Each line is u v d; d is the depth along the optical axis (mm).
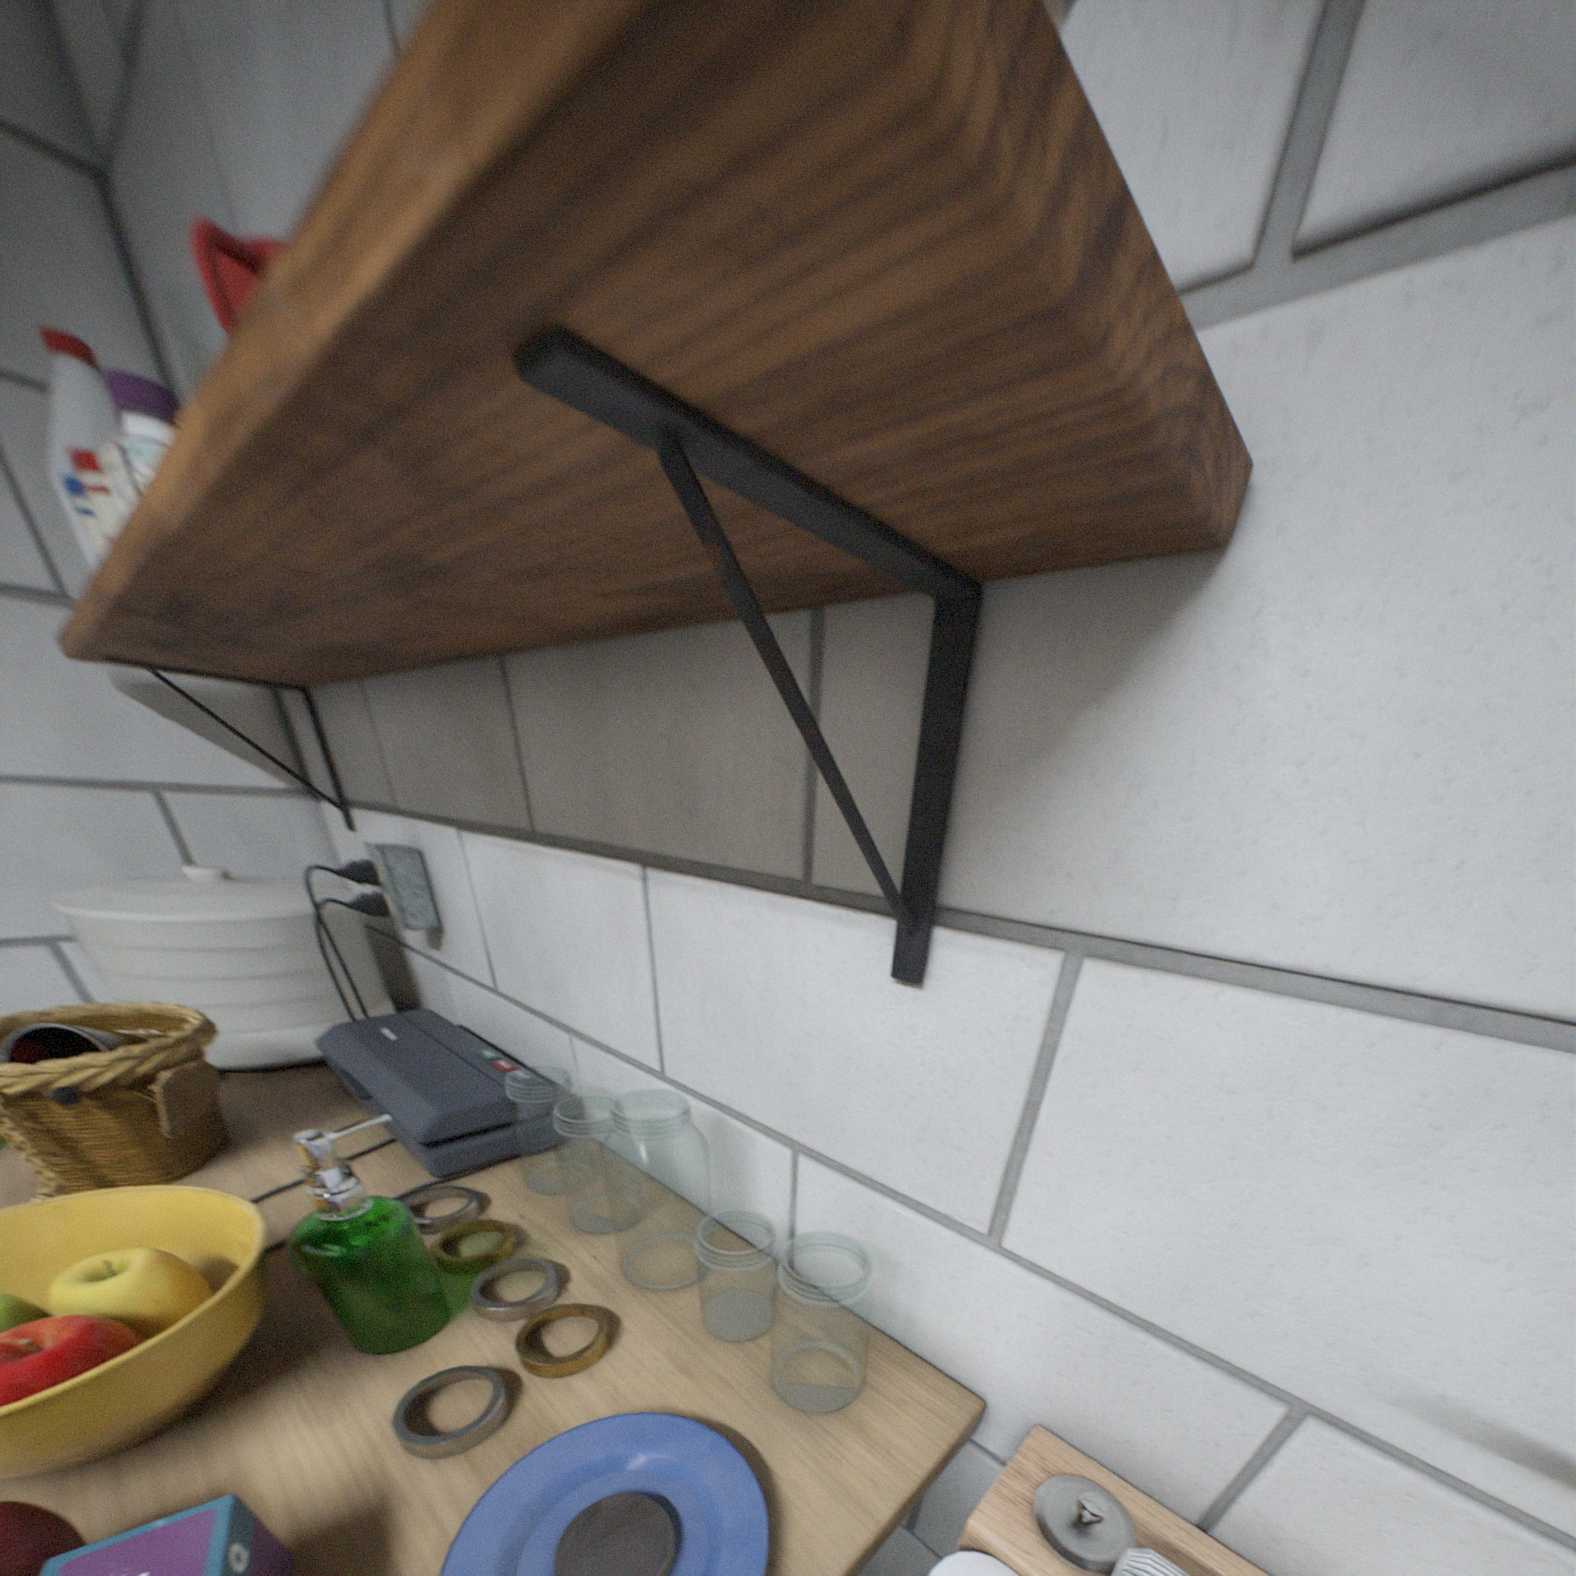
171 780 914
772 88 90
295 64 429
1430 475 187
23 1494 364
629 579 308
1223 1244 320
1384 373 185
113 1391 335
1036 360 139
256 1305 416
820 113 93
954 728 302
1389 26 162
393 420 185
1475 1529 293
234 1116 770
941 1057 394
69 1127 565
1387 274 179
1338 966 247
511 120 99
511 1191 679
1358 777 222
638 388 156
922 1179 446
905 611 303
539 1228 627
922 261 116
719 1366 493
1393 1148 257
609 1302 545
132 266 723
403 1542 360
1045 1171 374
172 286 679
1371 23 164
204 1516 297
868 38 83
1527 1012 218
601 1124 778
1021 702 285
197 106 523
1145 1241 348
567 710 506
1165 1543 388
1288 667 223
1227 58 181
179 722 896
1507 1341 257
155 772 899
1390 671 208
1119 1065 320
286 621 466
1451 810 211
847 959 413
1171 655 244
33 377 706
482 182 108
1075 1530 382
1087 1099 338
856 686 334
